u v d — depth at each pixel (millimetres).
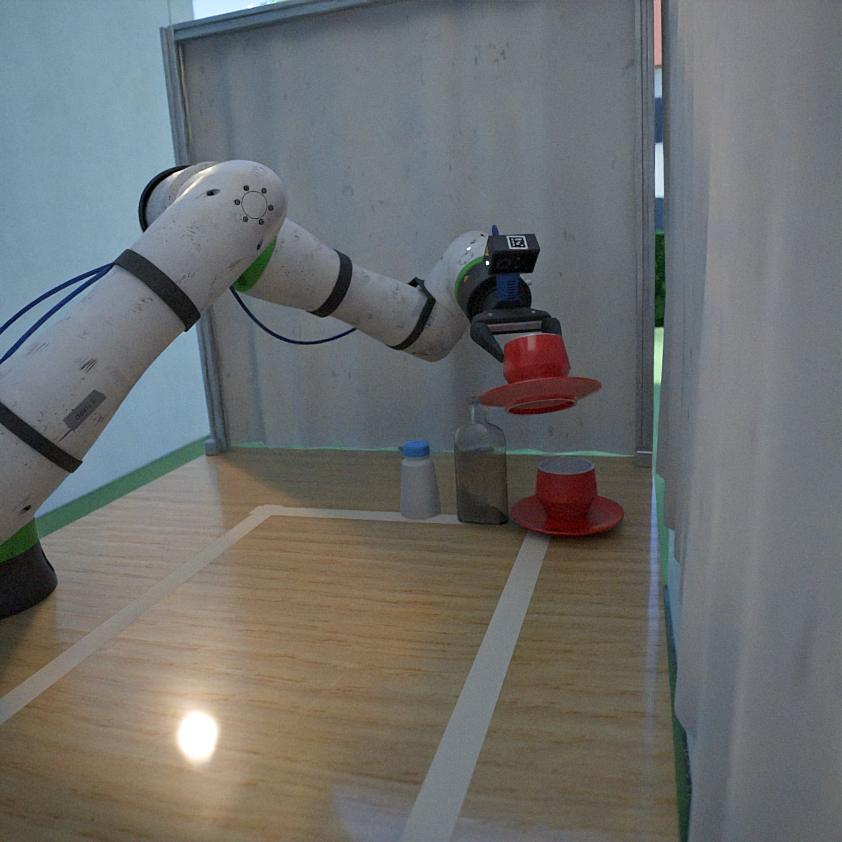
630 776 499
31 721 604
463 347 1305
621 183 1150
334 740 561
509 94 1182
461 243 1086
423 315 1097
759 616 223
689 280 725
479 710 586
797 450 198
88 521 1098
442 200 1242
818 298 183
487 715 579
